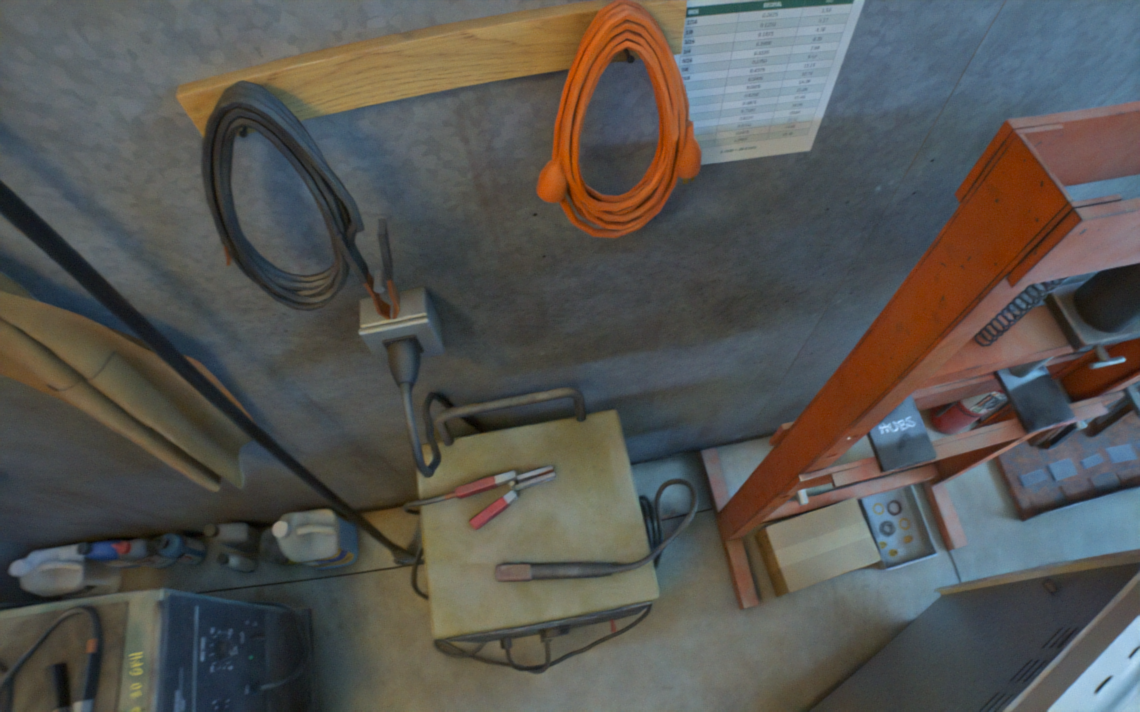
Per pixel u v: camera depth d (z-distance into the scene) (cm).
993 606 122.7
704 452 187.6
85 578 165.2
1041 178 44.1
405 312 87.2
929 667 118.2
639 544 113.5
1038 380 111.5
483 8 52.7
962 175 87.6
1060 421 107.1
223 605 120.6
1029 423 107.4
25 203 54.9
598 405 143.7
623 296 102.4
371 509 188.9
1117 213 41.2
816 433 99.6
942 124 76.4
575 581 110.8
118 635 98.6
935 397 116.0
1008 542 171.4
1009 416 143.4
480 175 71.9
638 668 163.3
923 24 61.1
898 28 61.2
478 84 60.2
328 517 170.1
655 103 66.6
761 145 75.1
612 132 69.5
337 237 63.5
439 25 53.2
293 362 101.6
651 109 67.3
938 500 174.8
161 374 91.8
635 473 190.9
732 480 187.9
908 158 82.0
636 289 101.2
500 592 110.5
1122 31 66.1
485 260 86.9
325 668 166.3
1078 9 62.1
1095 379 115.2
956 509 177.7
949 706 96.8
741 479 187.8
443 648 168.4
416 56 53.8
